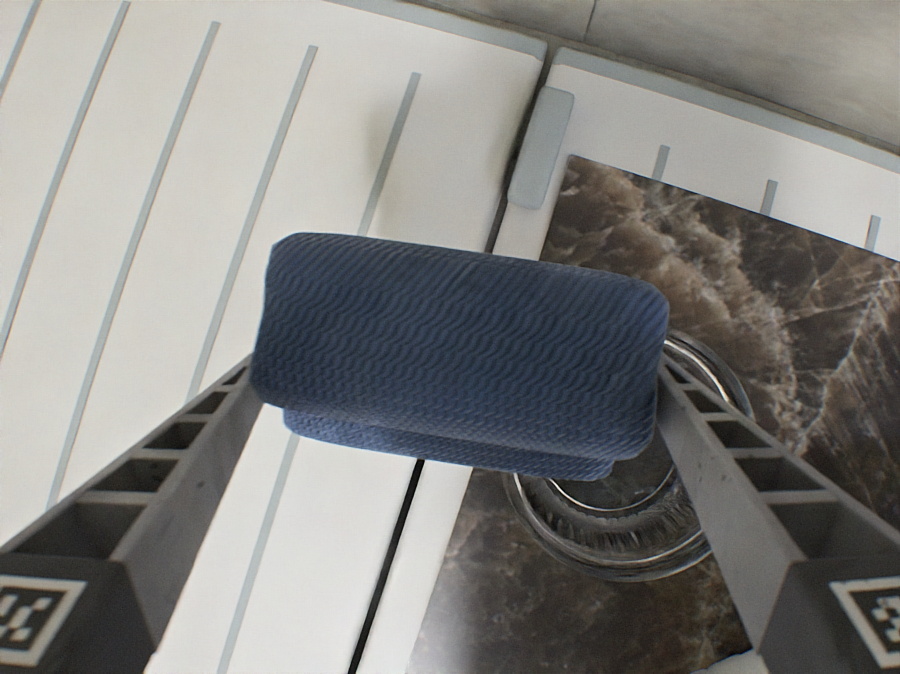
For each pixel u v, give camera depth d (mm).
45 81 276
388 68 267
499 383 126
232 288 264
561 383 125
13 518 262
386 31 269
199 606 254
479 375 126
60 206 271
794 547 82
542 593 246
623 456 134
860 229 251
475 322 127
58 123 274
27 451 264
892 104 241
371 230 262
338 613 251
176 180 269
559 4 257
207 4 275
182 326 264
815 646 72
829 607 72
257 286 263
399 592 251
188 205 268
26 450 264
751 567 91
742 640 240
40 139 274
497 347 126
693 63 267
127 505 94
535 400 126
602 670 242
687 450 119
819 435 244
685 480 120
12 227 272
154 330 264
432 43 267
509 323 127
